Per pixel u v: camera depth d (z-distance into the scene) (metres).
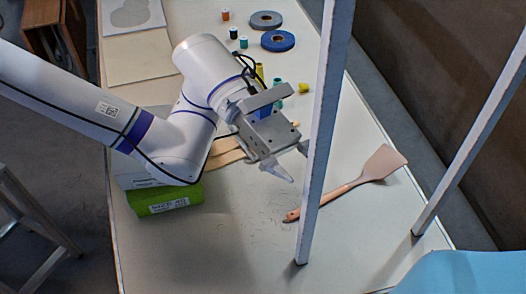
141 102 1.492
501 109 0.731
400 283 0.903
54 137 2.368
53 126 2.420
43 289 1.808
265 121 0.812
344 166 1.311
